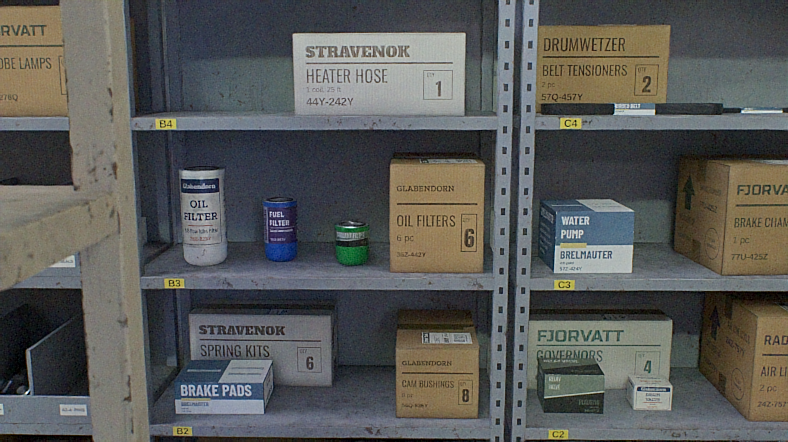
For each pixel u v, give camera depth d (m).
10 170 2.333
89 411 1.988
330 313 2.219
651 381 2.091
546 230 2.031
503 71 1.806
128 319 0.589
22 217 0.456
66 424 1.997
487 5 2.190
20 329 2.358
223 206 2.029
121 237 0.575
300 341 2.219
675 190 2.294
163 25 2.262
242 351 2.232
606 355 2.196
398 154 2.180
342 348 2.408
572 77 2.021
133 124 1.852
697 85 2.237
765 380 1.974
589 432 1.964
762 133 2.257
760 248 1.904
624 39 1.998
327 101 1.869
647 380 2.098
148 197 2.337
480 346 2.372
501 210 1.865
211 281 1.917
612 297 2.357
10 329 2.298
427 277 1.908
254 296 2.385
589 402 2.047
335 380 2.288
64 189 0.577
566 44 2.006
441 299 2.372
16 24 1.864
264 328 2.216
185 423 1.999
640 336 2.184
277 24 2.236
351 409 2.084
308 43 1.846
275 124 1.843
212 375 2.091
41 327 2.420
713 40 2.213
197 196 1.980
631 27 1.992
